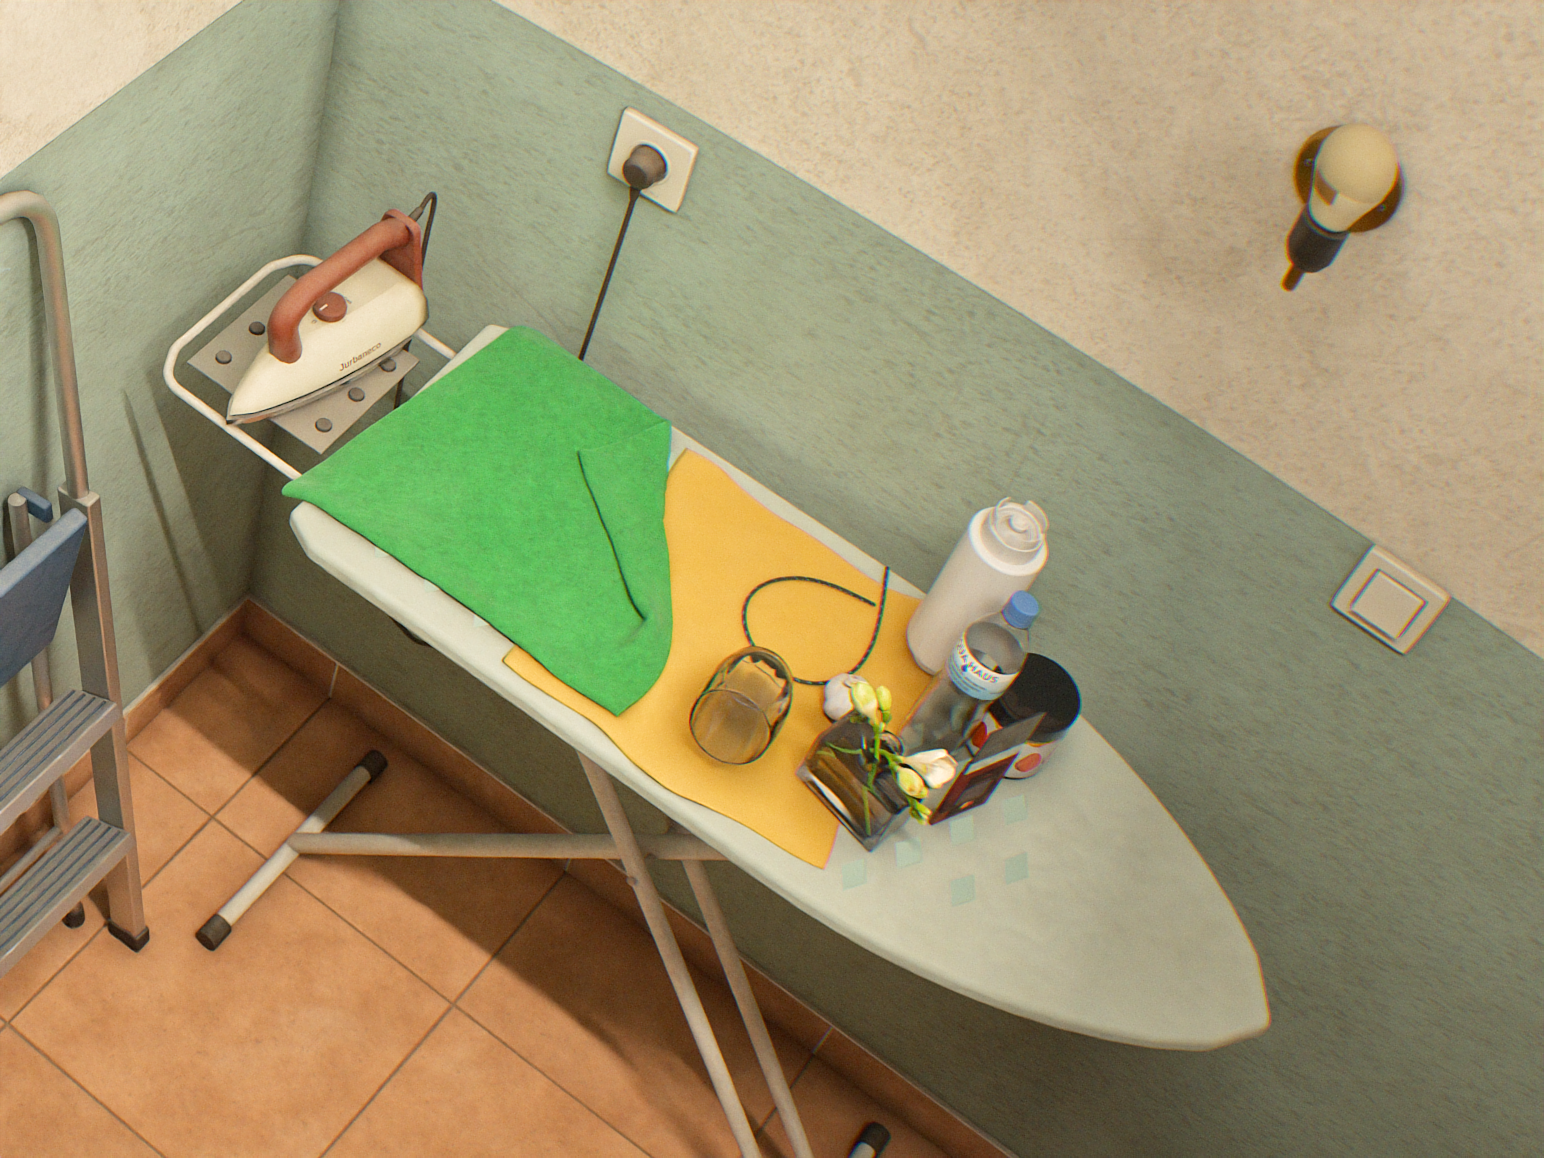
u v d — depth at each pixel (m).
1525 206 1.420
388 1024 2.720
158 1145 2.618
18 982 2.749
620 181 2.091
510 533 2.078
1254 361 1.680
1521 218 1.427
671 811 1.908
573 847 2.377
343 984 2.754
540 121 2.119
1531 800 1.691
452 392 2.182
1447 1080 1.932
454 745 2.875
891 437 2.028
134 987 2.747
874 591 2.045
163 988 2.747
